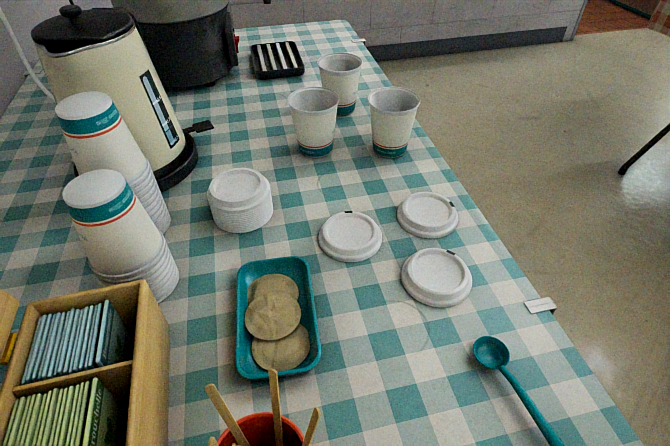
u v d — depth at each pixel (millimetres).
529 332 460
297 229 576
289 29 1104
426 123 2166
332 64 779
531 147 2007
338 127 761
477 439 382
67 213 602
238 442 313
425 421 394
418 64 2670
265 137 739
